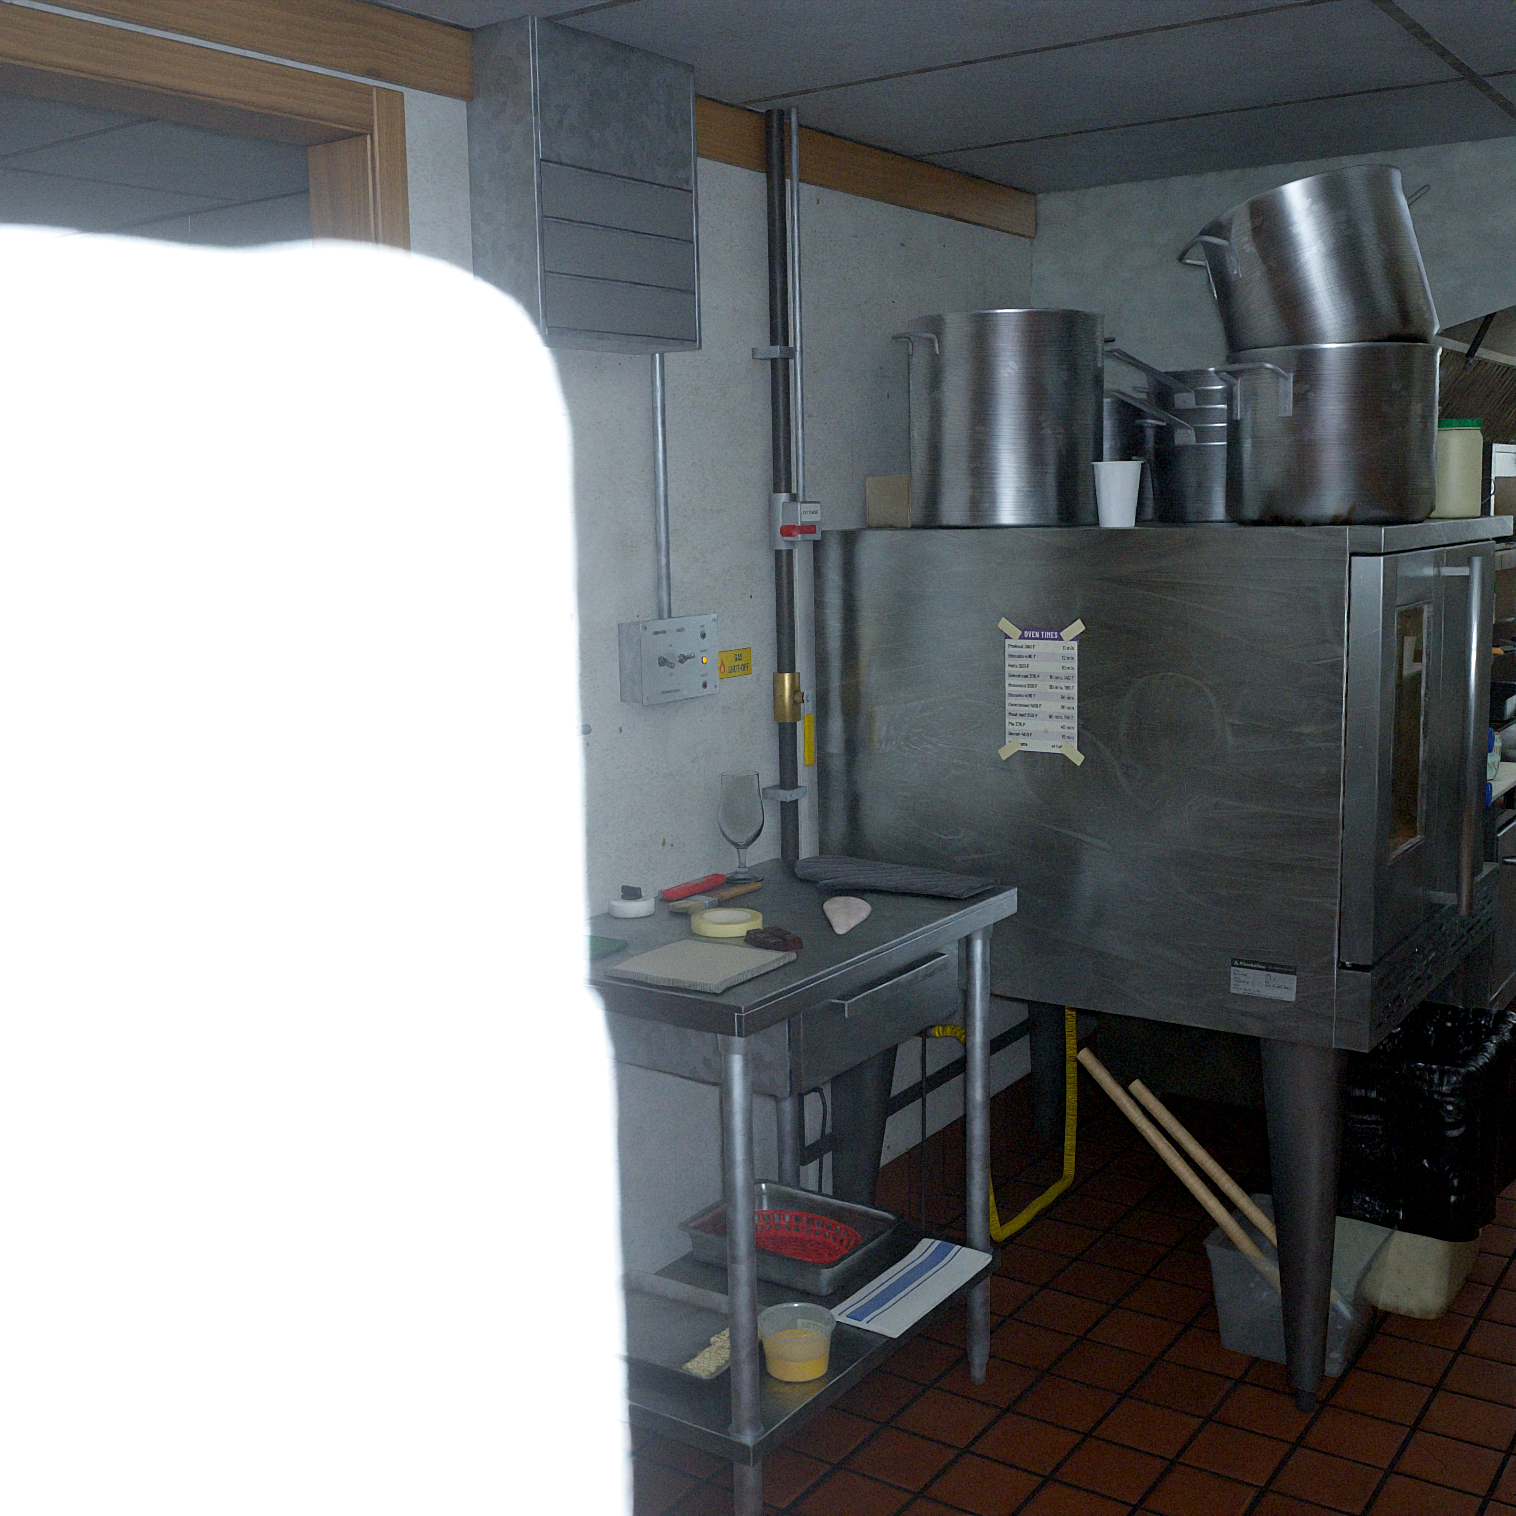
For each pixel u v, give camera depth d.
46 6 1.900
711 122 2.884
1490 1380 2.965
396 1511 0.119
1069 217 3.848
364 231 2.324
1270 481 2.756
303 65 2.201
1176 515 3.166
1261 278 2.722
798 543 3.212
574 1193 0.133
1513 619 7.190
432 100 2.389
